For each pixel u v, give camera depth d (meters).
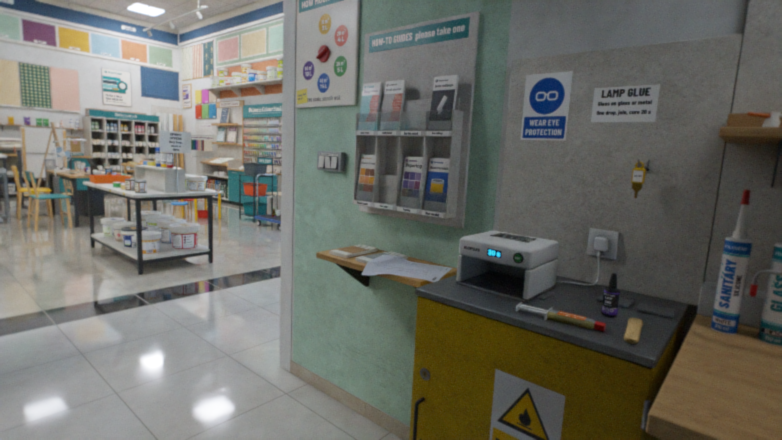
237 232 6.482
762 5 1.030
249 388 2.288
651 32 1.200
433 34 1.645
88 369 2.398
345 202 2.065
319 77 2.092
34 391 2.164
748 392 0.719
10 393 2.138
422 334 1.203
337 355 2.194
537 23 1.403
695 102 1.129
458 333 1.124
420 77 1.700
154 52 11.109
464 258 1.252
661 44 1.168
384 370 1.983
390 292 1.920
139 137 11.036
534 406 1.001
